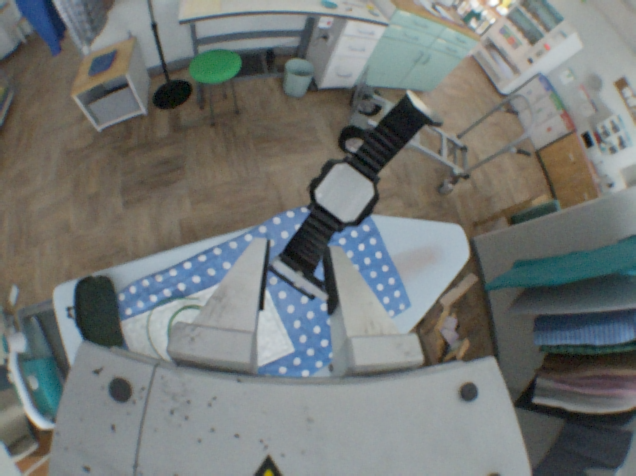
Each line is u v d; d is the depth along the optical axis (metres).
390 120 0.135
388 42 1.266
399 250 0.564
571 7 1.008
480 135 2.202
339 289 0.089
